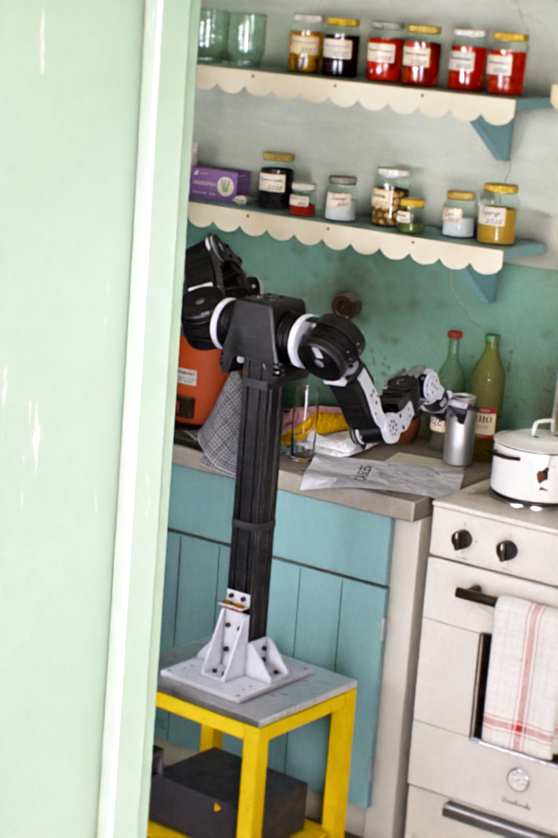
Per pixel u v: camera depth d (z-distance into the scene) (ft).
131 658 3.956
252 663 12.599
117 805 4.016
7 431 3.549
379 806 13.854
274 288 15.586
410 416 12.532
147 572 3.945
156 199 3.731
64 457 3.706
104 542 3.868
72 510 3.759
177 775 12.899
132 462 3.837
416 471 13.973
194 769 13.012
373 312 15.114
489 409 14.304
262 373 12.250
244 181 15.221
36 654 3.751
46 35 3.436
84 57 3.534
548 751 12.337
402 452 14.511
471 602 12.755
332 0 14.891
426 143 14.635
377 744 13.782
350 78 14.438
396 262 14.933
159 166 3.719
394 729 13.683
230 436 13.986
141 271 3.751
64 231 3.578
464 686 12.884
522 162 14.228
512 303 14.446
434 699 13.028
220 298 12.419
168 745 14.964
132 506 3.858
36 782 3.832
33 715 3.781
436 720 13.045
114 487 3.861
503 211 13.814
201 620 14.392
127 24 3.621
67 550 3.770
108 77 3.603
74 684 3.875
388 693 13.664
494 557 12.638
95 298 3.693
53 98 3.483
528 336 14.416
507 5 14.108
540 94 14.071
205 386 14.503
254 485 12.420
